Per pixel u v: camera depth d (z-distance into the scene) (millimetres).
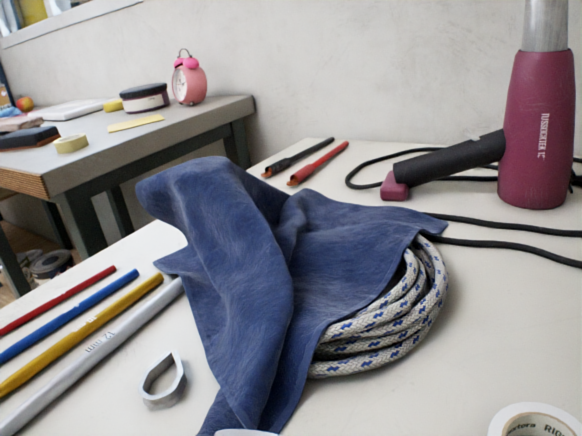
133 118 873
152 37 1030
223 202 373
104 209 1606
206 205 383
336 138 850
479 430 231
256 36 851
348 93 789
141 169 739
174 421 268
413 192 546
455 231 440
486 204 486
